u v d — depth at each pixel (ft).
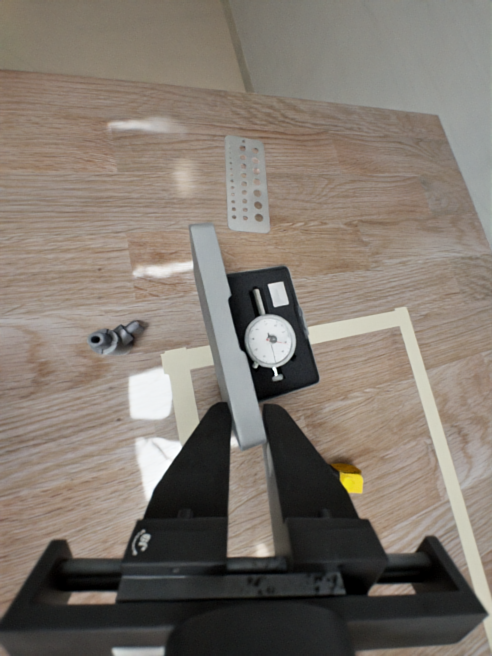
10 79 0.842
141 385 0.753
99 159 0.865
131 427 0.724
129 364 0.757
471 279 1.233
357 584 0.254
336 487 0.329
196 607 0.206
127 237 0.835
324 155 1.147
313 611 0.184
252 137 1.060
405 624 0.215
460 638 0.240
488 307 1.224
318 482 0.334
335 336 0.962
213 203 0.945
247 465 0.784
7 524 0.610
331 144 1.174
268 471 0.391
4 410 0.655
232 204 0.961
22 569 0.600
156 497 0.295
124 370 0.750
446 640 0.240
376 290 1.062
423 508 0.910
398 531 0.867
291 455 0.374
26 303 0.719
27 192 0.782
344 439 0.886
